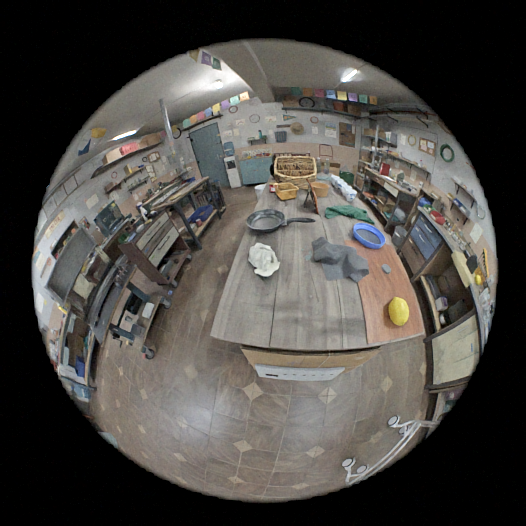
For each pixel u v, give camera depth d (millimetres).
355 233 543
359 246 528
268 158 2607
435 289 723
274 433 525
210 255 1748
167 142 2183
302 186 955
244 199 2767
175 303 1344
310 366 640
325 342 331
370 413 452
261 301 439
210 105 1439
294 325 377
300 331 363
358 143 1978
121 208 1676
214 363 938
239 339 369
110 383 572
